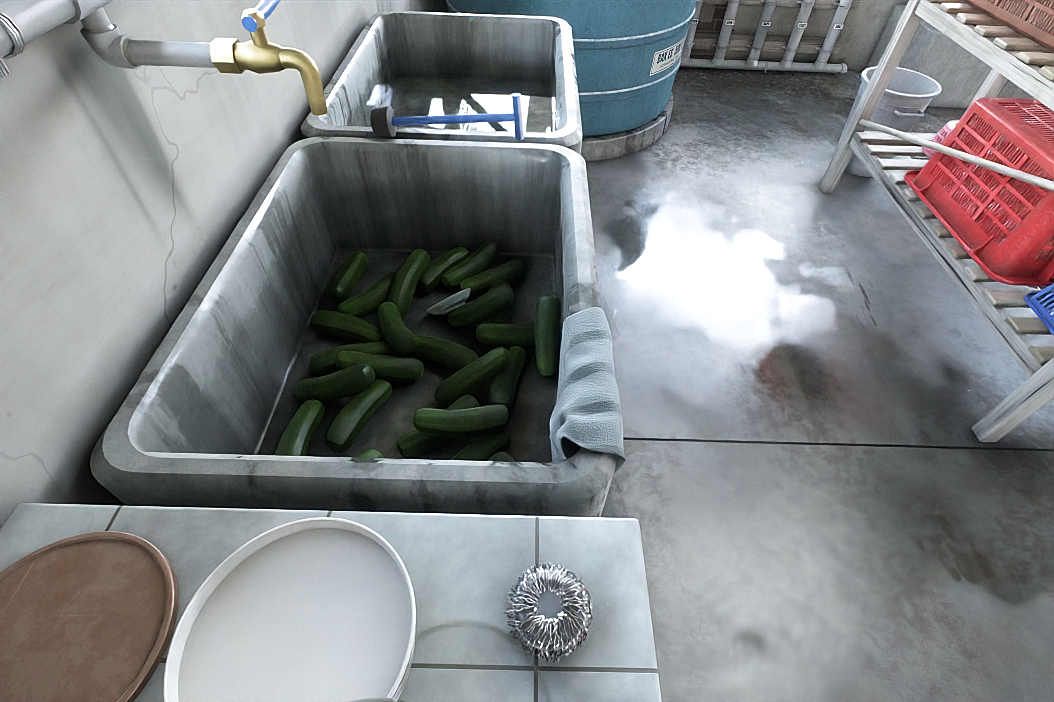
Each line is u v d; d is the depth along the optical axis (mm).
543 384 965
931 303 1961
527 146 1041
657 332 1820
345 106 1228
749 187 2455
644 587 477
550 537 505
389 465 572
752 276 2033
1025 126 1571
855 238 2216
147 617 442
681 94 3110
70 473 587
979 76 2964
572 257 826
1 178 502
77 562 470
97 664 419
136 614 443
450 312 1032
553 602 437
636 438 1540
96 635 432
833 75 3368
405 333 924
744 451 1517
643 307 1901
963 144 1739
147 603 449
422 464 574
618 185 2433
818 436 1559
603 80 2309
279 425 891
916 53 2956
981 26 1613
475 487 563
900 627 1219
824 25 3236
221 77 851
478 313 995
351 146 1033
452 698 417
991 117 1647
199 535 496
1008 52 1521
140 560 472
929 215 1816
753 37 3240
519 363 951
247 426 833
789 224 2269
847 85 3271
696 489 1434
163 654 430
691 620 1216
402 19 1537
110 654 424
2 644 426
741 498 1421
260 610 416
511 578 479
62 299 571
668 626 1206
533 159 1040
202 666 389
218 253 818
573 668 433
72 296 583
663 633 1196
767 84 3243
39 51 536
